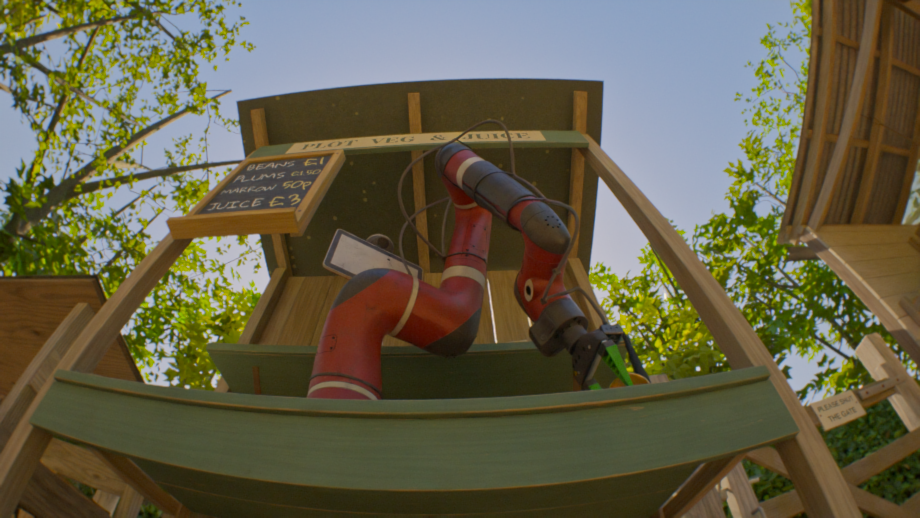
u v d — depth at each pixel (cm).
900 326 107.5
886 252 148.5
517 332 135.4
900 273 132.2
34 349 82.5
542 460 41.7
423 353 99.6
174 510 75.0
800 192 177.6
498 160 151.7
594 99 141.4
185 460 40.6
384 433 45.6
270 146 138.5
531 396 48.2
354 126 146.1
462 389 108.5
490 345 100.7
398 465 42.0
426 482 40.2
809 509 33.4
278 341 135.2
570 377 106.5
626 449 41.6
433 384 107.1
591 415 46.1
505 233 163.9
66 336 65.1
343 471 41.2
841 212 185.3
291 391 110.3
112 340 65.4
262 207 97.0
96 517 60.1
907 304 109.0
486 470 41.1
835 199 182.5
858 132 161.8
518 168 152.9
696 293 68.7
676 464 39.0
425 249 161.8
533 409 46.8
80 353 56.1
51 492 49.7
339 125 145.8
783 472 81.9
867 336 121.4
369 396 64.8
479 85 140.1
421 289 80.7
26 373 53.5
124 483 82.5
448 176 97.4
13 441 37.9
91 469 83.6
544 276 73.0
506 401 47.8
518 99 142.1
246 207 97.6
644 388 47.5
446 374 104.5
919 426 76.9
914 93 145.7
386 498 63.7
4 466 33.8
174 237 88.2
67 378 48.0
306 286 160.4
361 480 40.3
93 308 74.9
